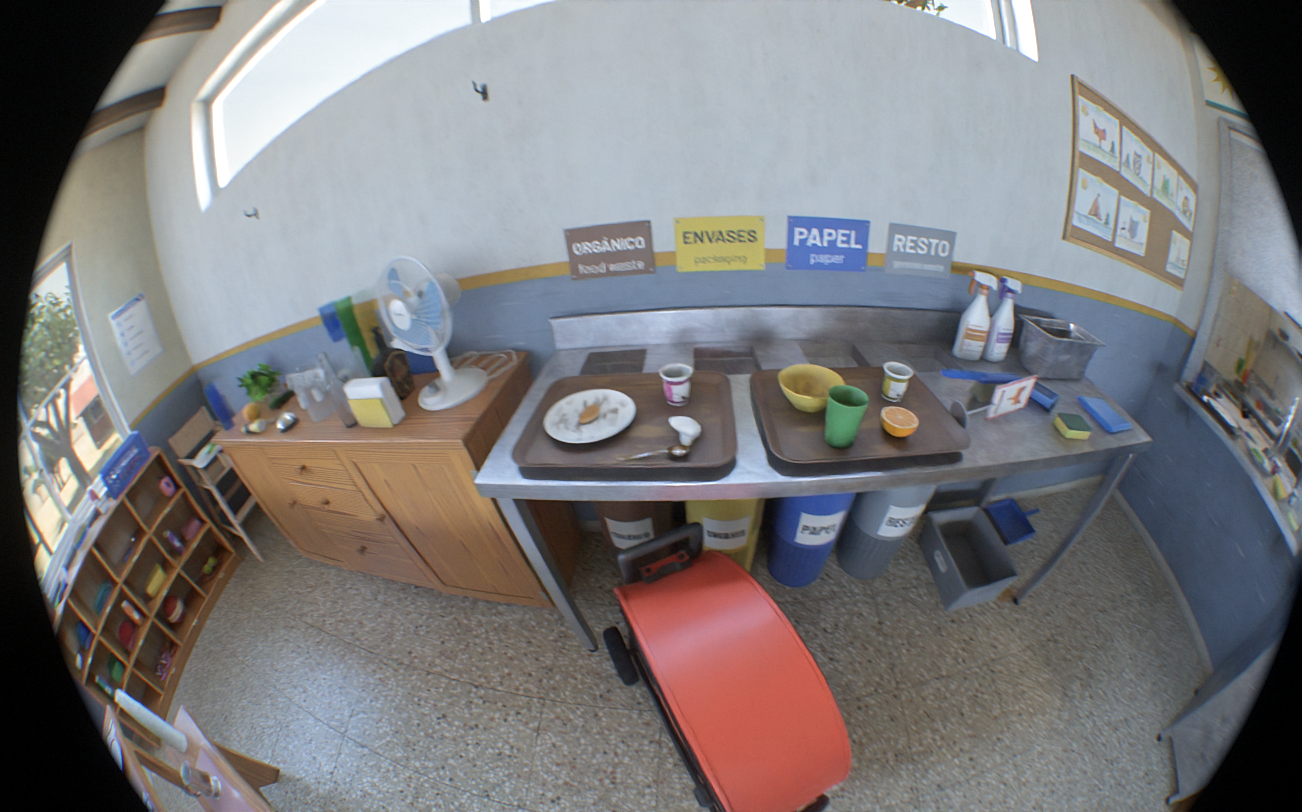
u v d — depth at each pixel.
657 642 0.556
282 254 0.927
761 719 0.453
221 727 0.514
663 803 0.760
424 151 0.794
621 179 0.867
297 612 1.189
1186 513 0.685
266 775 0.449
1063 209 0.721
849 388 0.654
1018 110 0.586
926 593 1.228
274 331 1.121
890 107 0.688
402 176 0.830
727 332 1.066
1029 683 0.787
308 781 0.558
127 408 0.665
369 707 0.914
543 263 1.003
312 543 1.281
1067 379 0.807
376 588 1.378
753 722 0.450
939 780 0.646
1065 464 0.580
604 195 0.892
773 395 0.822
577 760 0.876
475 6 0.604
